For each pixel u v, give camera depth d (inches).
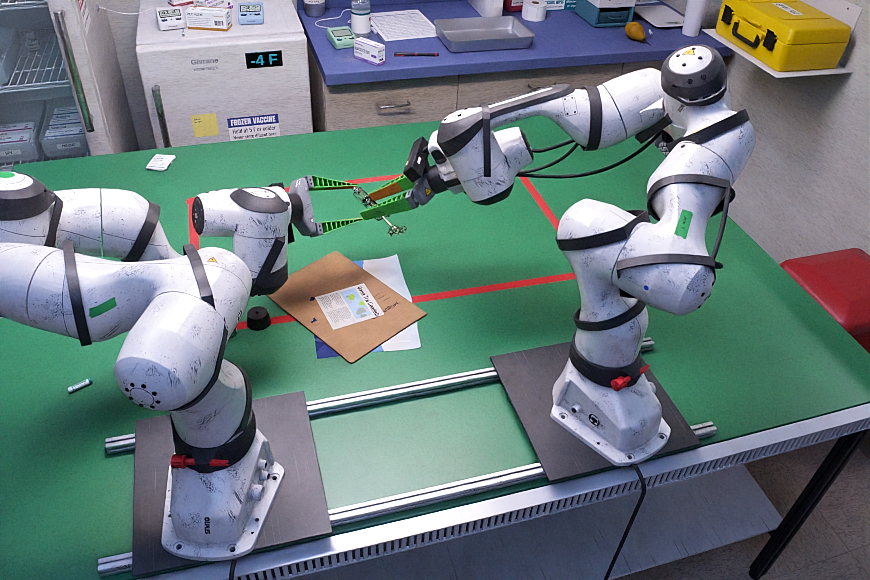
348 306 57.92
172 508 39.15
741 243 67.97
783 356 56.02
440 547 65.62
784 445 50.16
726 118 41.92
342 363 53.22
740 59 99.05
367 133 81.36
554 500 45.00
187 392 32.36
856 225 84.15
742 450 48.69
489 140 48.47
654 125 47.70
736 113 42.18
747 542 77.11
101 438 46.72
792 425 50.62
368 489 44.83
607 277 41.42
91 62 75.67
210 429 37.83
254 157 76.04
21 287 33.70
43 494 43.15
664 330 57.77
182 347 32.17
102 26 86.44
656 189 41.73
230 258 37.22
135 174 72.38
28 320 34.41
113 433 47.10
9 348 52.59
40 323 34.38
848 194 84.59
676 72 43.67
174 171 73.14
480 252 64.77
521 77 93.22
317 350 54.11
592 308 43.30
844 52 81.56
